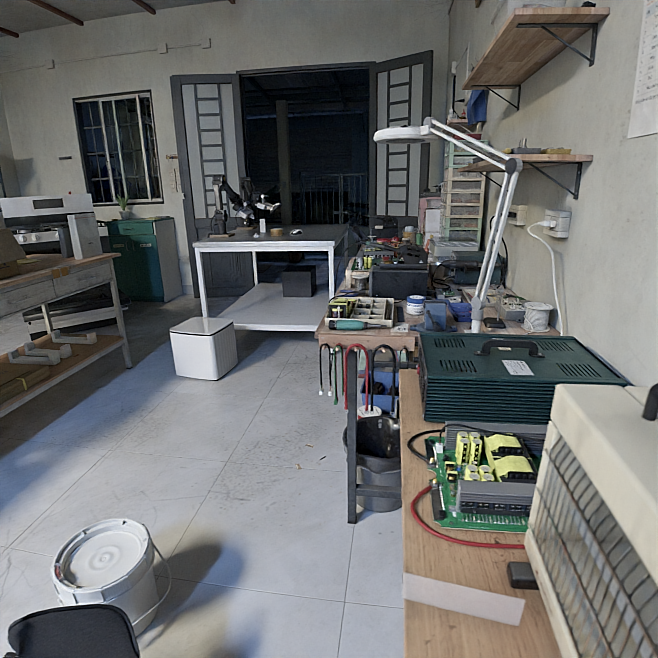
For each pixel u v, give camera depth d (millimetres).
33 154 4577
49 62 4167
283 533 1423
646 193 756
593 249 973
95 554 1075
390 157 3898
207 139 4121
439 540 536
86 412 2239
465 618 431
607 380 733
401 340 1148
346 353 1152
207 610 1145
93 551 1085
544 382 744
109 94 4246
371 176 4067
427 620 431
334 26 3740
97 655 789
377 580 1236
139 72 4120
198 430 2062
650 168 742
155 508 1541
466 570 490
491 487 558
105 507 1542
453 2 3322
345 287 1731
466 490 555
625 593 264
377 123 3894
